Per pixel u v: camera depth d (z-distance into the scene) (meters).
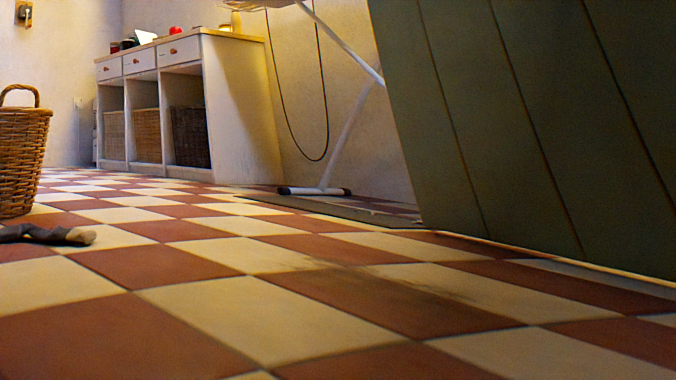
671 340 0.615
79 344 0.438
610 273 0.949
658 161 0.899
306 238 0.968
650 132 0.908
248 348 0.445
